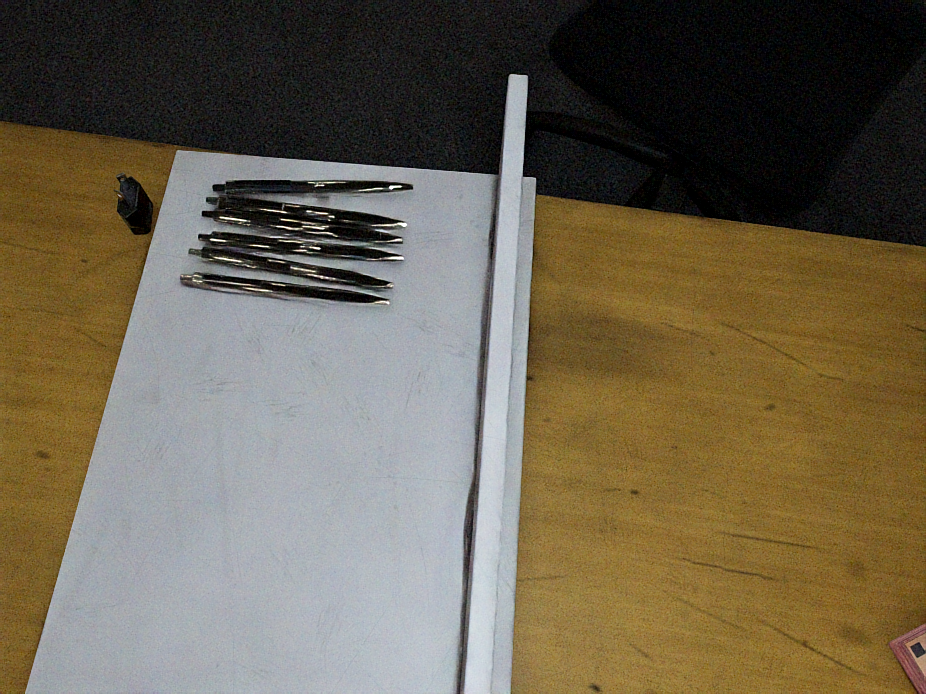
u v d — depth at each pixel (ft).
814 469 1.657
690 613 1.537
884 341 1.778
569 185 4.942
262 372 1.622
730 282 1.834
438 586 1.456
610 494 1.629
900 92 5.277
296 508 1.511
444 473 1.542
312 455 1.553
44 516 1.595
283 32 5.417
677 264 1.851
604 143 4.595
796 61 3.501
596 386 1.725
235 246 1.712
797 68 3.485
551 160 5.017
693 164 4.425
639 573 1.566
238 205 1.746
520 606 1.538
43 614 1.520
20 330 1.760
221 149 5.015
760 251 1.869
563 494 1.628
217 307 1.681
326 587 1.453
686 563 1.575
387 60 5.330
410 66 5.312
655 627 1.526
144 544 1.480
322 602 1.442
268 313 1.677
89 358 1.735
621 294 1.817
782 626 1.530
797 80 3.455
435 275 1.719
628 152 4.561
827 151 3.317
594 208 1.911
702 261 1.855
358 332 1.662
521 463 1.556
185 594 1.445
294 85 5.232
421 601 1.445
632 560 1.576
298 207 1.742
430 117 5.141
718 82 3.433
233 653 1.405
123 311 1.782
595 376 1.734
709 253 1.864
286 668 1.397
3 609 1.523
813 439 1.683
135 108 5.136
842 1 3.630
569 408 1.703
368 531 1.495
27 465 1.637
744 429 1.690
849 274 1.847
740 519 1.612
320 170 1.826
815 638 1.522
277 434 1.569
